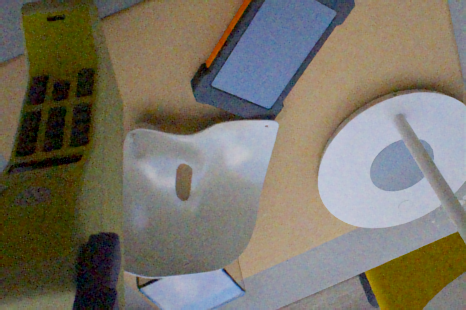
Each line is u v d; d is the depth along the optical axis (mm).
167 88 516
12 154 293
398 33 567
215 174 566
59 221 235
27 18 349
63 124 313
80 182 259
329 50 552
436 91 621
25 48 348
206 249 545
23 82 465
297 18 500
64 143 301
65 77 348
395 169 656
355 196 660
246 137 558
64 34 355
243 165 573
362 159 629
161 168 531
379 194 671
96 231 264
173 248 534
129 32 473
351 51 561
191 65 511
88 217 254
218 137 550
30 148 294
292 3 490
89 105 324
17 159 288
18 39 443
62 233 230
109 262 223
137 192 529
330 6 504
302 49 521
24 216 237
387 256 777
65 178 262
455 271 1273
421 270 1288
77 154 292
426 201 708
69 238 228
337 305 2093
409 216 713
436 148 659
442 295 442
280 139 596
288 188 641
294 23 502
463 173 700
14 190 255
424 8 560
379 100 596
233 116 559
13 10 429
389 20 554
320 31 516
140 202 531
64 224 234
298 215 671
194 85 508
